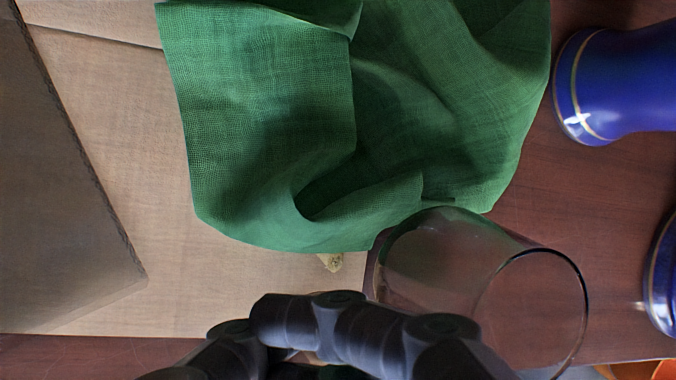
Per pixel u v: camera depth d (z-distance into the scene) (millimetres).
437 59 239
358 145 233
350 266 241
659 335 346
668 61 211
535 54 236
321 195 229
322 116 208
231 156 213
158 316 209
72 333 197
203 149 208
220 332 123
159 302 209
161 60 200
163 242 207
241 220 204
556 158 289
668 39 214
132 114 198
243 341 117
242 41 194
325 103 205
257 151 217
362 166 233
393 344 93
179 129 205
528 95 229
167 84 201
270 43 199
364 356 99
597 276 313
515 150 245
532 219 287
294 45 201
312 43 201
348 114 205
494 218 276
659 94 220
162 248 207
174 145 205
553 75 277
